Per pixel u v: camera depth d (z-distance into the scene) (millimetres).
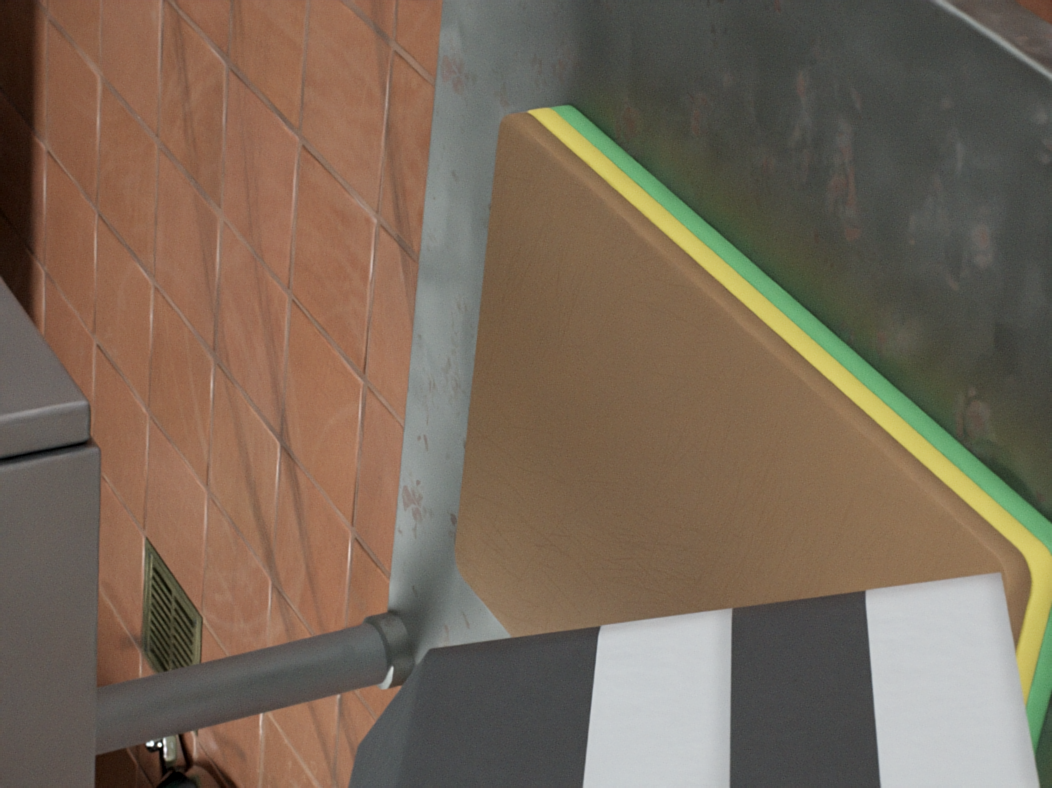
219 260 2645
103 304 2971
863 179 1217
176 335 2785
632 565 1392
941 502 1144
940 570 1151
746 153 1299
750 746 55
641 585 1387
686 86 1336
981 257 1151
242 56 2497
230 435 2699
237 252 2597
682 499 1334
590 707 58
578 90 1433
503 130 1432
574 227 1382
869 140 1208
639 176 1376
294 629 2639
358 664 1745
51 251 3099
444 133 1582
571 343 1407
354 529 2467
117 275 2913
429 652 61
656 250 1314
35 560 818
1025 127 1110
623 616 1410
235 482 2710
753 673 57
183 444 2823
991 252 1145
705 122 1327
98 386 3037
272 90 2451
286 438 2567
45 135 3051
